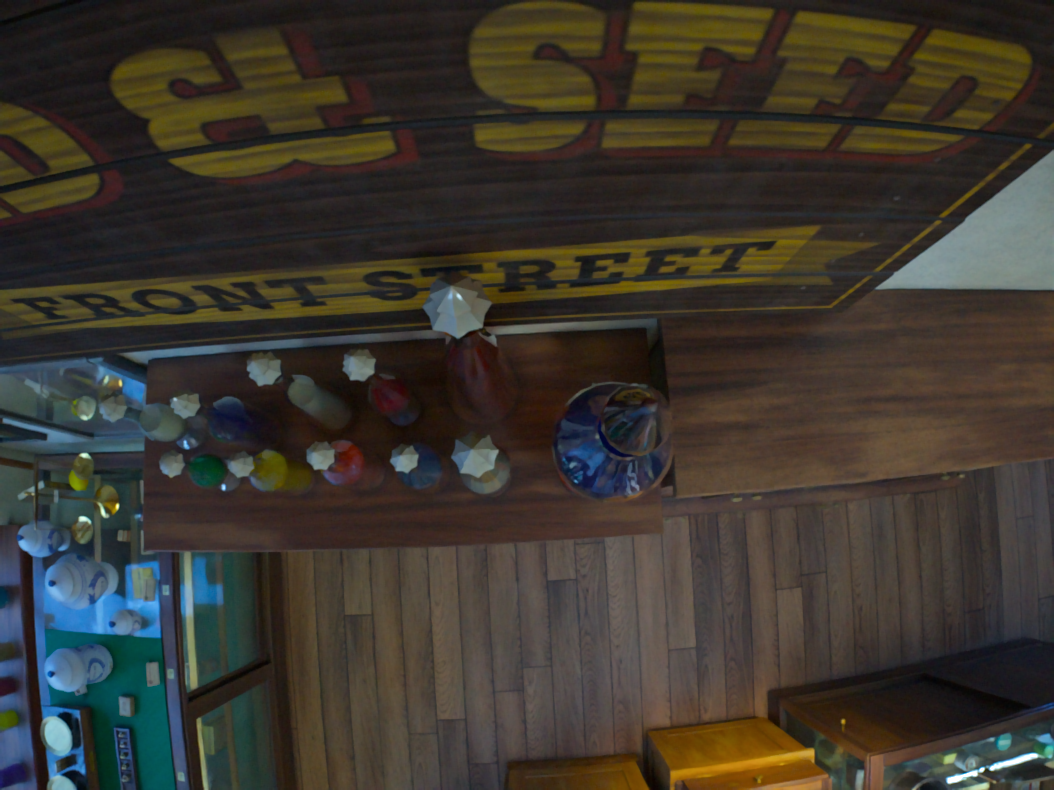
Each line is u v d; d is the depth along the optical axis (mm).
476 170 539
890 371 984
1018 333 996
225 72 383
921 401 975
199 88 394
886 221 652
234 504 1133
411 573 3081
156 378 1176
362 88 419
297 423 1159
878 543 3079
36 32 308
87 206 521
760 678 2970
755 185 577
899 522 3096
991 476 3130
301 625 3035
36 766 2017
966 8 326
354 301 832
